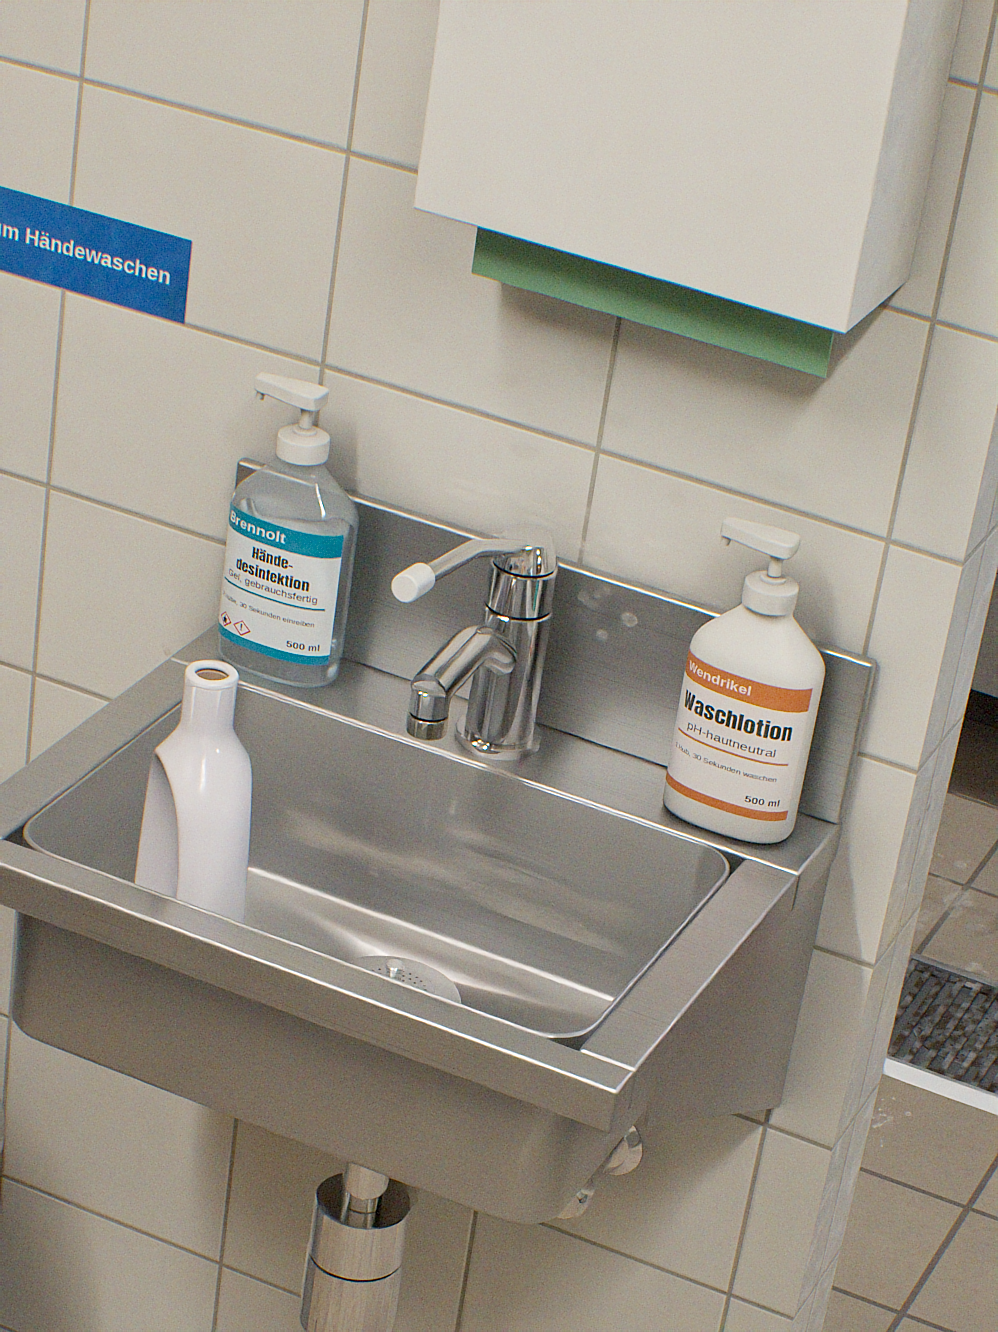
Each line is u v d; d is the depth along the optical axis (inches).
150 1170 104.37
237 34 85.91
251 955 79.58
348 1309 92.73
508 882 89.76
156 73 87.38
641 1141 96.09
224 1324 105.95
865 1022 91.93
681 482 86.43
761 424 84.78
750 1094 89.77
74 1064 103.74
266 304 89.13
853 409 83.56
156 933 80.39
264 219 88.01
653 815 87.63
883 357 82.61
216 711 81.29
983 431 82.38
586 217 79.19
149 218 89.43
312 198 87.15
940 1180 134.70
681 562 87.45
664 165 77.79
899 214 78.71
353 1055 80.98
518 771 88.61
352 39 84.65
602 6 76.64
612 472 87.12
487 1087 79.75
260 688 90.57
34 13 88.06
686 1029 80.71
